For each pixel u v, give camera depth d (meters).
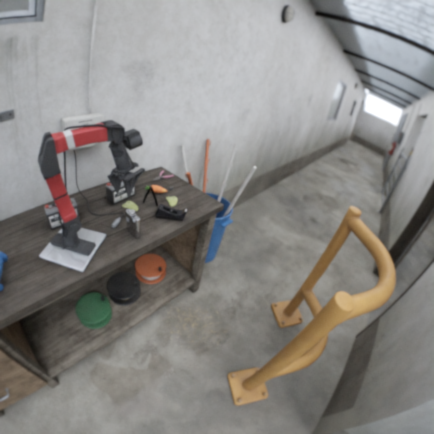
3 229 0.820
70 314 1.229
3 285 0.615
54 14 0.591
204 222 1.374
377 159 7.996
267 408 1.078
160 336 1.417
